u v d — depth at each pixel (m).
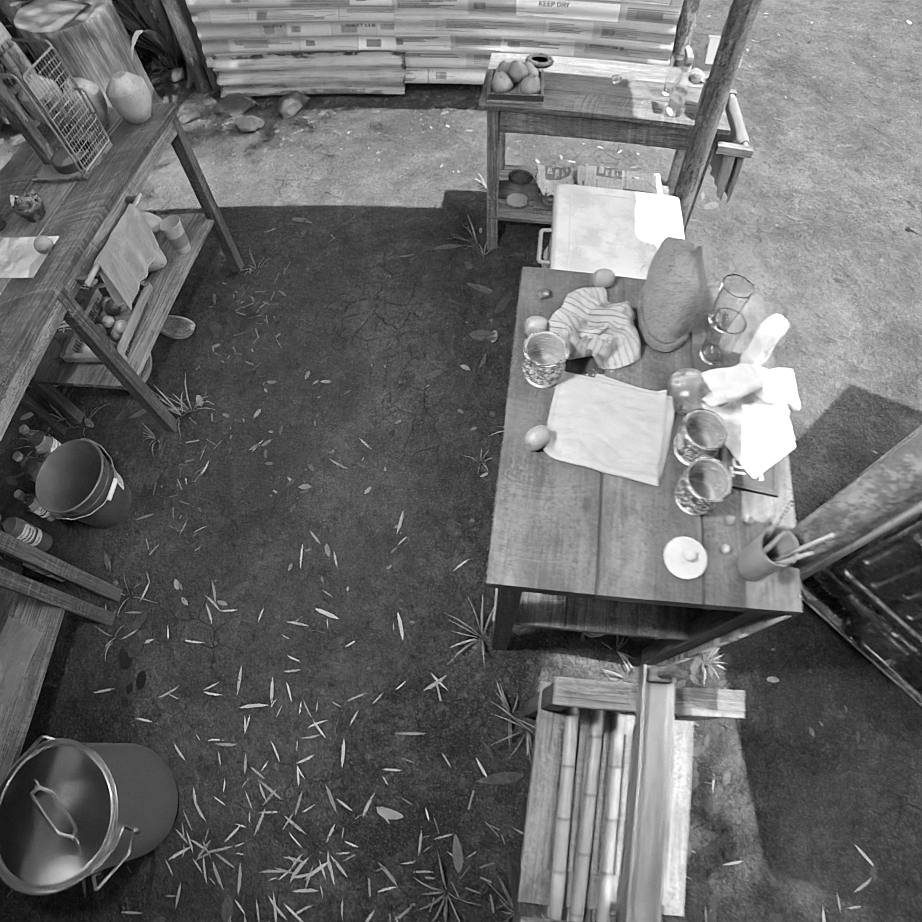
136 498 2.070
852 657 1.734
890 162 2.834
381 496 2.042
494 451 2.102
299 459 2.115
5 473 2.138
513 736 1.693
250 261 2.569
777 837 1.519
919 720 1.633
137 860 1.540
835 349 2.264
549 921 0.900
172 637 1.844
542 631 1.827
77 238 1.500
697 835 1.539
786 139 2.916
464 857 1.546
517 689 1.753
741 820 1.548
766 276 2.444
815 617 1.800
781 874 1.475
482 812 1.600
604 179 2.341
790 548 0.899
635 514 1.029
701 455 1.008
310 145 2.955
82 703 1.747
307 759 1.674
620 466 1.063
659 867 0.822
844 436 2.086
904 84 3.183
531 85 1.800
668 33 2.655
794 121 2.998
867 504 0.740
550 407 1.128
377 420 2.172
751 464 1.053
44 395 2.020
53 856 1.242
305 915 1.478
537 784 1.149
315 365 2.292
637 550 1.001
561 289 1.256
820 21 3.551
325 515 2.018
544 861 1.074
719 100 1.604
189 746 1.692
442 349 2.301
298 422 2.182
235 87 3.177
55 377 1.929
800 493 1.992
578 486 1.056
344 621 1.860
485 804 1.610
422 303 2.408
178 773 1.655
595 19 2.663
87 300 1.952
